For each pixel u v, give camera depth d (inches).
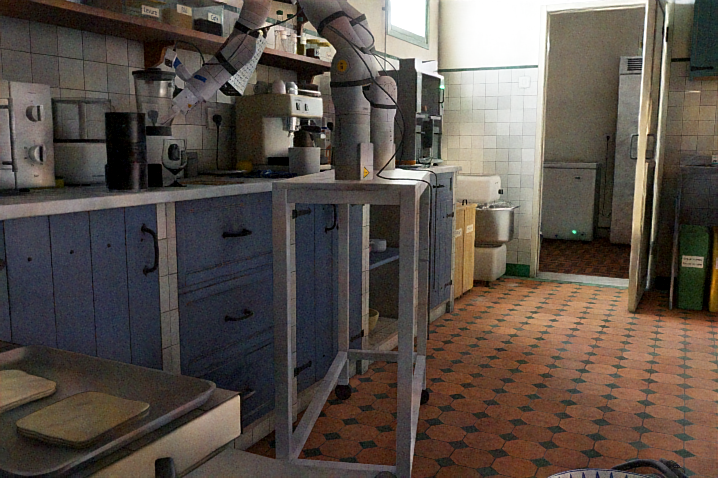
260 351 86.43
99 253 61.23
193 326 74.46
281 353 64.59
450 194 152.38
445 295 154.30
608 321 151.34
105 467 21.93
